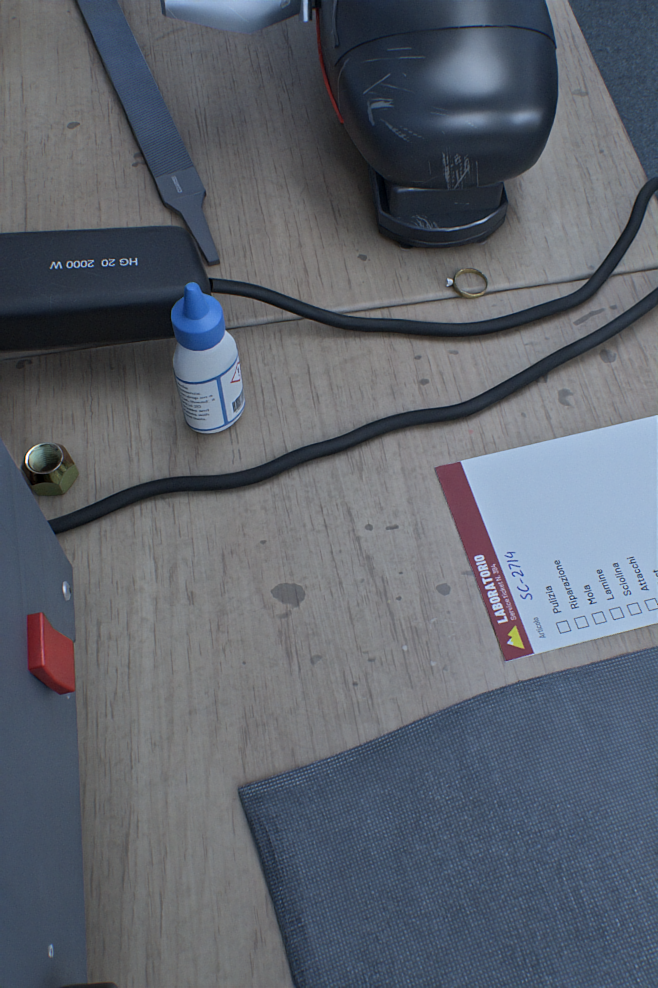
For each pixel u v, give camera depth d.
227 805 0.392
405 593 0.437
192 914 0.373
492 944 0.366
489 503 0.458
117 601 0.436
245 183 0.561
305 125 0.584
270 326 0.511
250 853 0.384
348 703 0.412
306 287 0.523
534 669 0.419
